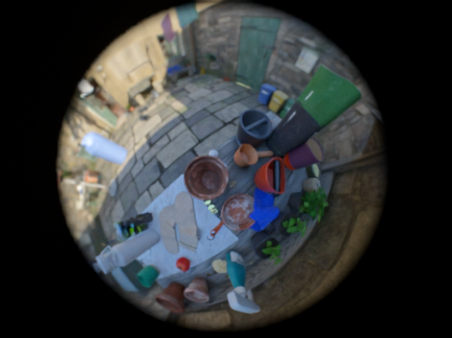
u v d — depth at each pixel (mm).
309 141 210
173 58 1435
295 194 260
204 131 1382
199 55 1652
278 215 235
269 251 150
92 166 1047
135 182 1110
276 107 1457
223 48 1098
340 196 149
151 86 1746
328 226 125
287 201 288
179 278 168
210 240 248
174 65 1631
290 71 785
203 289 119
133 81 1112
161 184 1122
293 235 215
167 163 1218
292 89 1067
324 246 87
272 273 128
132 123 1585
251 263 211
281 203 287
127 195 1026
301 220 242
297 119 161
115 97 976
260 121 260
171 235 239
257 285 112
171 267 189
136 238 144
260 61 1002
